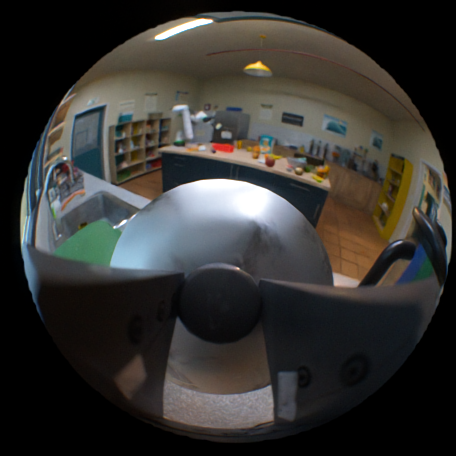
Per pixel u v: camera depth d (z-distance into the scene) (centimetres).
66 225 59.8
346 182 351.8
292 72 258.8
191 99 431.4
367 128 287.3
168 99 355.5
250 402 17.8
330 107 315.2
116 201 74.4
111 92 182.5
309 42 79.4
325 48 77.2
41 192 35.6
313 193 161.3
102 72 85.9
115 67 108.2
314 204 165.2
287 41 102.6
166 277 5.7
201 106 474.6
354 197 356.6
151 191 299.9
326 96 301.2
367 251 217.7
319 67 173.0
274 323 6.0
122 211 73.3
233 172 190.8
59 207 62.2
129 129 274.7
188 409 14.0
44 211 41.2
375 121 257.9
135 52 85.5
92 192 82.4
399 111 114.2
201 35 98.6
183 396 17.2
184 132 200.1
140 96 269.8
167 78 299.3
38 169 27.0
